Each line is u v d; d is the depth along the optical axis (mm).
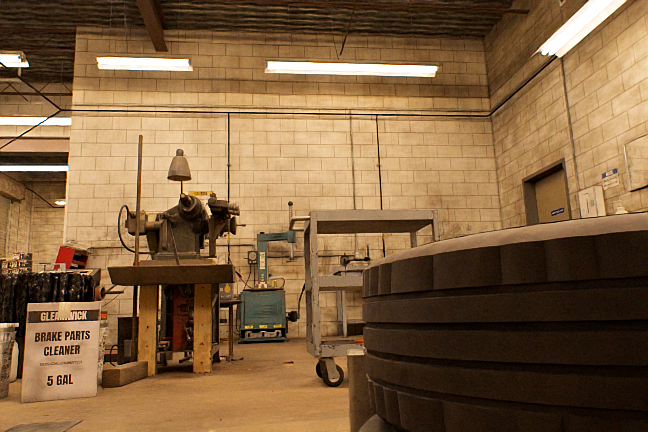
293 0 6596
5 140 9304
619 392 343
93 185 7236
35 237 15354
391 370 504
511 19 7525
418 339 464
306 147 7731
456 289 436
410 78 8166
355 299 7384
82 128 7374
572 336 363
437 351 442
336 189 7663
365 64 7055
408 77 8165
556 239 381
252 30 7942
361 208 7655
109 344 6862
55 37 7993
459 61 8332
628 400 340
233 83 7783
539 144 6814
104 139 7379
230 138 7612
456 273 434
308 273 2695
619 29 5277
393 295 513
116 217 7190
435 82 8207
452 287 435
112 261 7071
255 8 7376
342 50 7965
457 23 8020
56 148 9389
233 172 7519
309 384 2402
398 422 500
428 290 461
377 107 8001
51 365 2210
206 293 3153
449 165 7961
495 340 399
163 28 7772
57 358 2223
